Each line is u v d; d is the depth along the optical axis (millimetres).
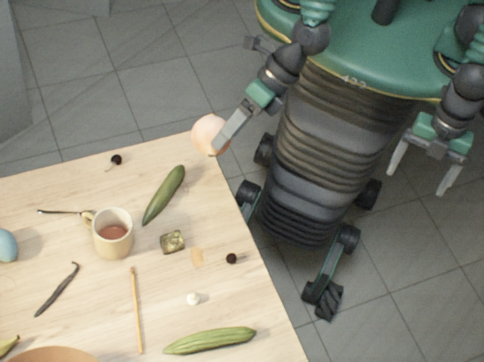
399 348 2239
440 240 2484
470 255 2469
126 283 1435
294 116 1704
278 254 2357
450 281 2399
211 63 2775
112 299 1412
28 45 2685
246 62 2806
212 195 1580
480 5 1348
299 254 2368
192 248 1501
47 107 2541
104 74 2664
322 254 2382
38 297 1391
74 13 2811
